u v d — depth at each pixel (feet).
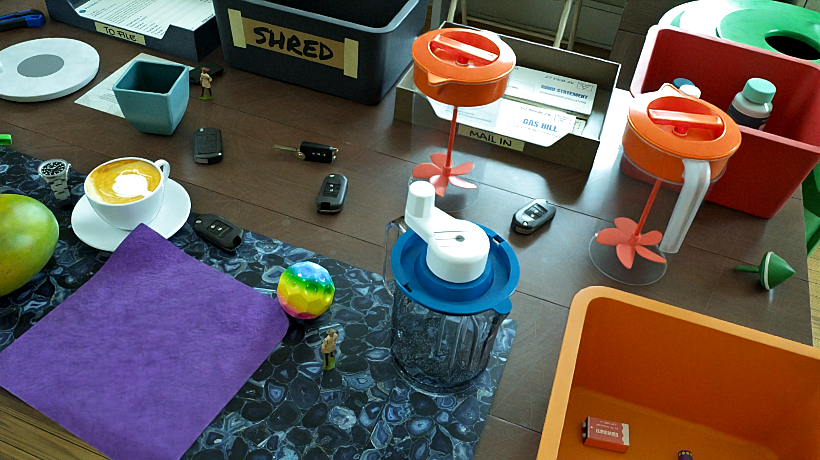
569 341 2.141
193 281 2.804
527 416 2.498
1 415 4.986
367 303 2.803
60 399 2.371
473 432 2.418
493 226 3.216
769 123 3.842
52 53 3.888
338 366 2.573
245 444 2.317
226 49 3.930
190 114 3.661
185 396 2.421
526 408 2.522
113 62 3.968
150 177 2.918
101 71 3.891
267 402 2.439
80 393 2.395
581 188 3.471
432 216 2.262
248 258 2.929
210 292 2.770
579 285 2.988
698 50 3.764
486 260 2.232
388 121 3.756
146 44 4.096
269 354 2.583
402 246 2.319
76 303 2.675
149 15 4.339
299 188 3.300
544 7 9.695
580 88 4.055
